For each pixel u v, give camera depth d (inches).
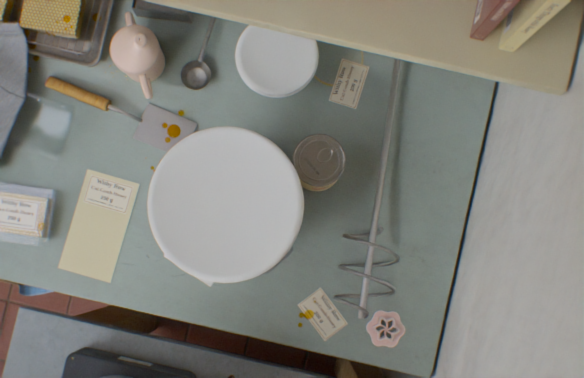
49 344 51.62
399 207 52.05
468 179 52.13
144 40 47.30
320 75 52.48
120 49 48.37
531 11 31.75
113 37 48.93
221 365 51.54
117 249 51.87
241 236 44.39
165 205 44.48
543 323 33.27
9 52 51.48
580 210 31.97
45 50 52.41
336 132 52.29
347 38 36.66
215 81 52.46
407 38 36.66
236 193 44.51
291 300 51.75
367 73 52.48
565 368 29.66
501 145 48.17
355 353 51.58
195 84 52.31
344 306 51.73
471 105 52.38
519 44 35.27
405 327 51.66
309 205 52.05
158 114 52.19
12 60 51.37
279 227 44.41
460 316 48.58
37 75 52.48
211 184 44.53
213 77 52.47
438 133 52.29
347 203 52.06
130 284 51.80
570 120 35.89
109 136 52.28
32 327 51.67
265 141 44.60
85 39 52.44
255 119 52.34
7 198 50.55
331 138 47.95
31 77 52.48
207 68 51.92
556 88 36.55
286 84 48.98
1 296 87.07
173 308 51.73
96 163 52.20
